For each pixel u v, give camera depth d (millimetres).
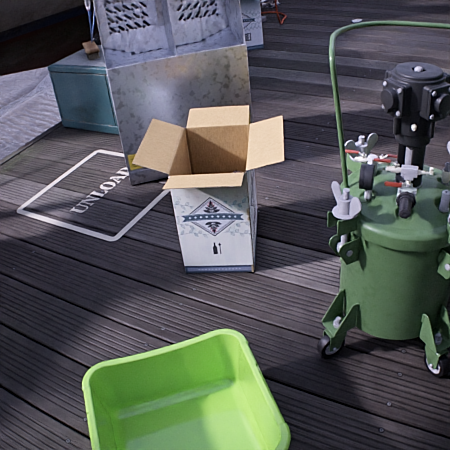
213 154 1463
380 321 1002
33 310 1322
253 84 2464
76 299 1344
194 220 1281
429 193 906
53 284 1403
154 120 1399
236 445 951
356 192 959
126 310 1293
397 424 948
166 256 1455
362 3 3730
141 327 1240
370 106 2141
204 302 1296
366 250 933
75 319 1282
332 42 876
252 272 1370
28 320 1293
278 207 1596
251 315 1238
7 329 1271
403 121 838
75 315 1294
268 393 880
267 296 1285
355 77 2432
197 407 1033
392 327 999
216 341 1020
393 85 799
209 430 985
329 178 1701
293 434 961
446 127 1929
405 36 2945
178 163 1327
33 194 1824
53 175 1924
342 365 1084
